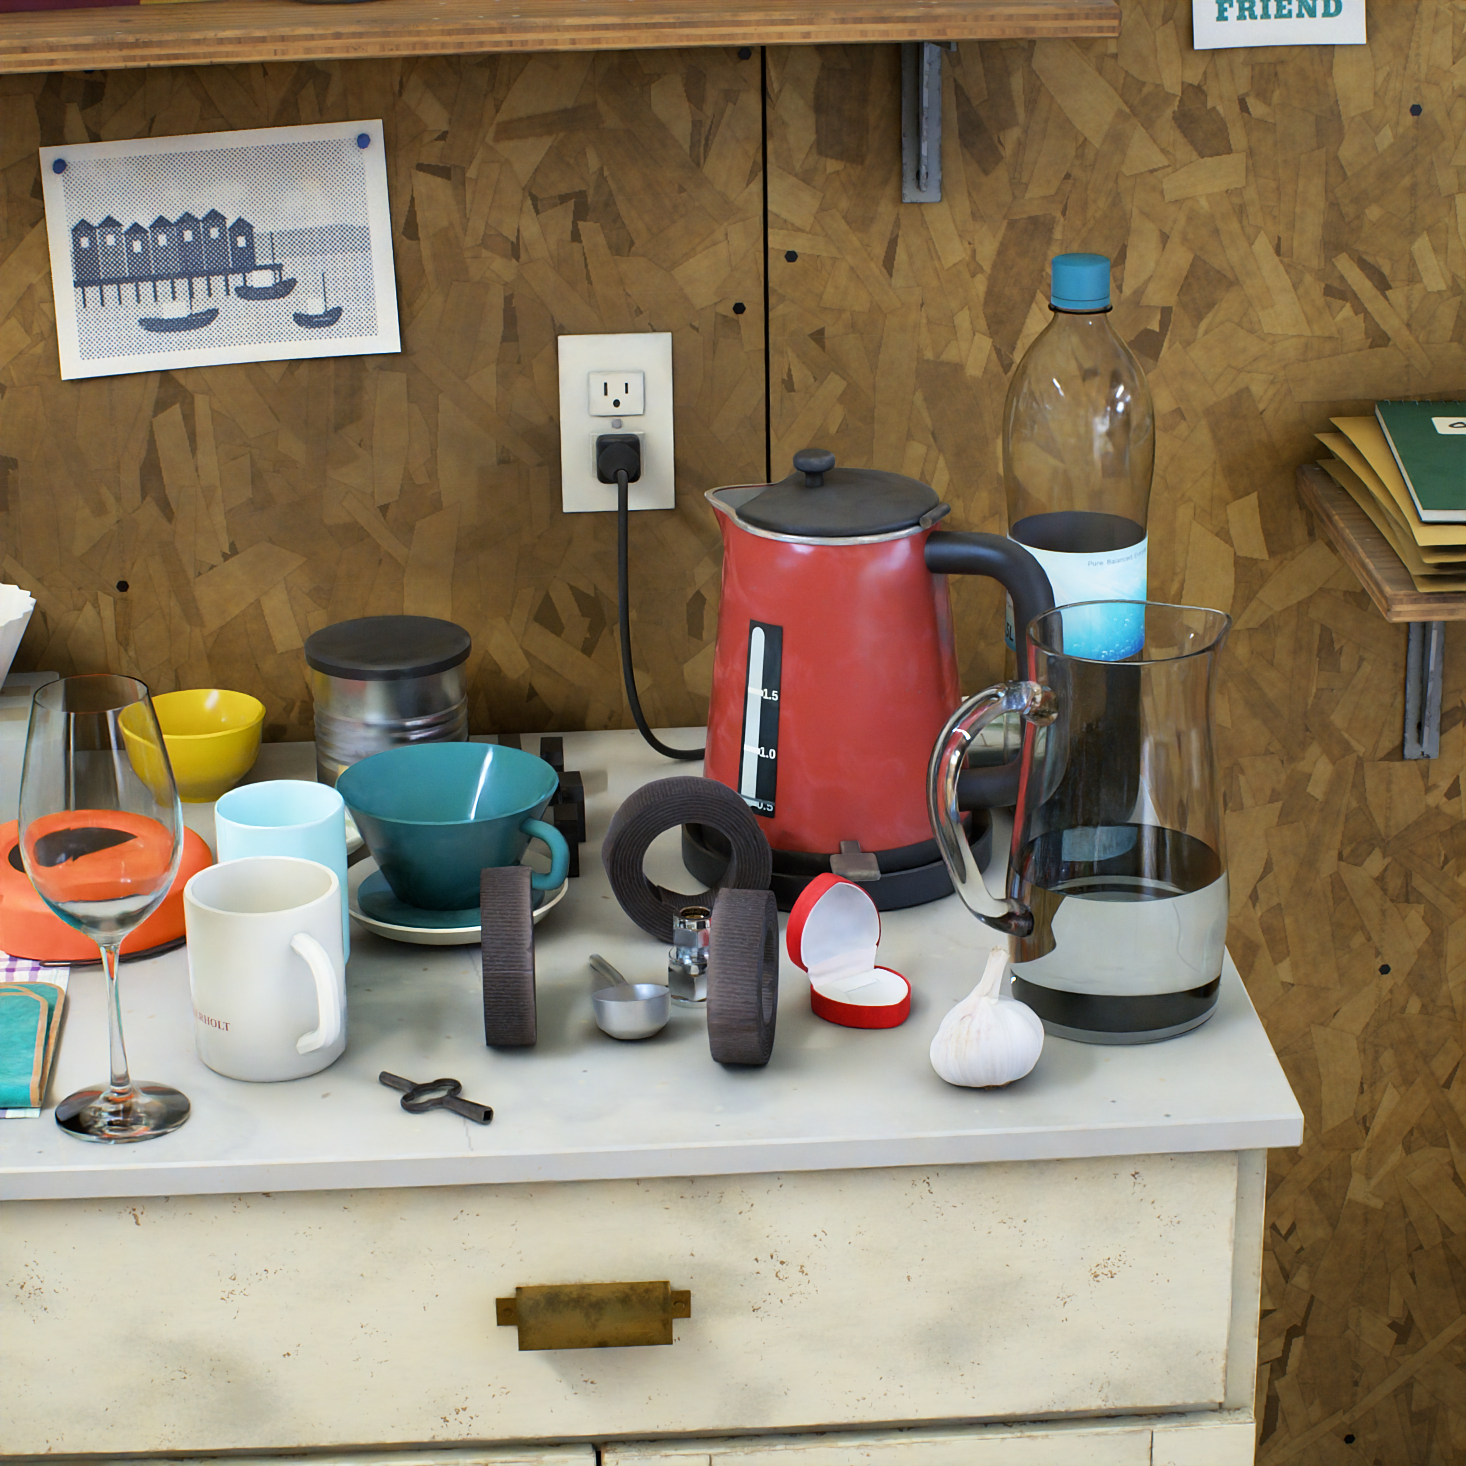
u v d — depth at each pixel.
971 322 2.405
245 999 1.975
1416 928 2.574
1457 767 2.535
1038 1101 1.964
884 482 2.205
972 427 2.430
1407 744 2.522
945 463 2.437
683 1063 2.013
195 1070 2.010
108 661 2.444
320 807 2.109
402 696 2.309
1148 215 2.389
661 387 2.404
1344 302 2.417
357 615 2.445
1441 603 2.215
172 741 2.329
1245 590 2.481
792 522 2.151
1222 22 2.344
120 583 2.426
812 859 2.193
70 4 2.191
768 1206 1.955
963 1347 1.993
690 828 2.261
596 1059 2.018
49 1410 1.969
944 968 2.121
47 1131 1.944
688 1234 1.958
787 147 2.358
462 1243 1.951
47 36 2.110
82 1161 1.912
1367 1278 2.667
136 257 2.351
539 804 2.136
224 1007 1.981
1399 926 2.573
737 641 2.189
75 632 2.435
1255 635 2.492
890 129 2.358
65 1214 1.930
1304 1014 2.591
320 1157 1.916
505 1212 1.946
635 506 2.430
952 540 2.165
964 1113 1.953
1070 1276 1.982
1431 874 2.561
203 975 1.984
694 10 2.137
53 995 2.088
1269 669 2.501
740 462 2.427
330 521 2.422
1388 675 2.509
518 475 2.420
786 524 2.151
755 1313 1.977
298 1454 2.002
